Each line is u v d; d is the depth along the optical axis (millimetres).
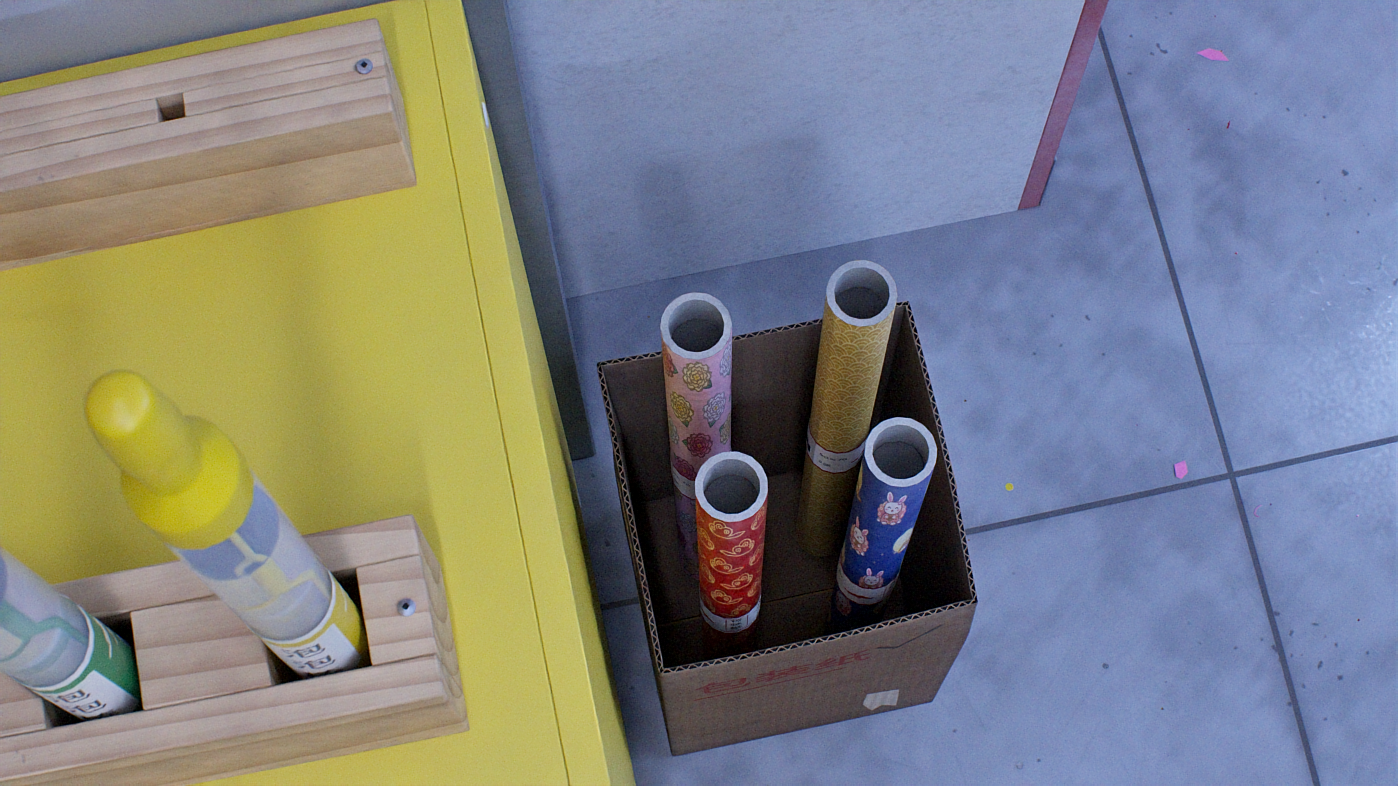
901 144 1555
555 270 1287
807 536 1592
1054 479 1658
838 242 1715
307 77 846
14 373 887
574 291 1695
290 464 874
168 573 776
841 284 1168
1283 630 1618
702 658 1609
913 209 1681
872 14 1350
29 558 861
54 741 756
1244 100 1762
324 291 898
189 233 907
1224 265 1715
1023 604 1626
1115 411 1675
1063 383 1683
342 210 910
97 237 891
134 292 898
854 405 1275
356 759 835
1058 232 1724
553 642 850
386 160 883
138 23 917
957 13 1372
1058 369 1687
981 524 1647
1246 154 1746
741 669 1300
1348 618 1621
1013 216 1729
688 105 1420
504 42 1004
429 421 879
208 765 799
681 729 1473
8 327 893
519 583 857
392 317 894
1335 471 1659
